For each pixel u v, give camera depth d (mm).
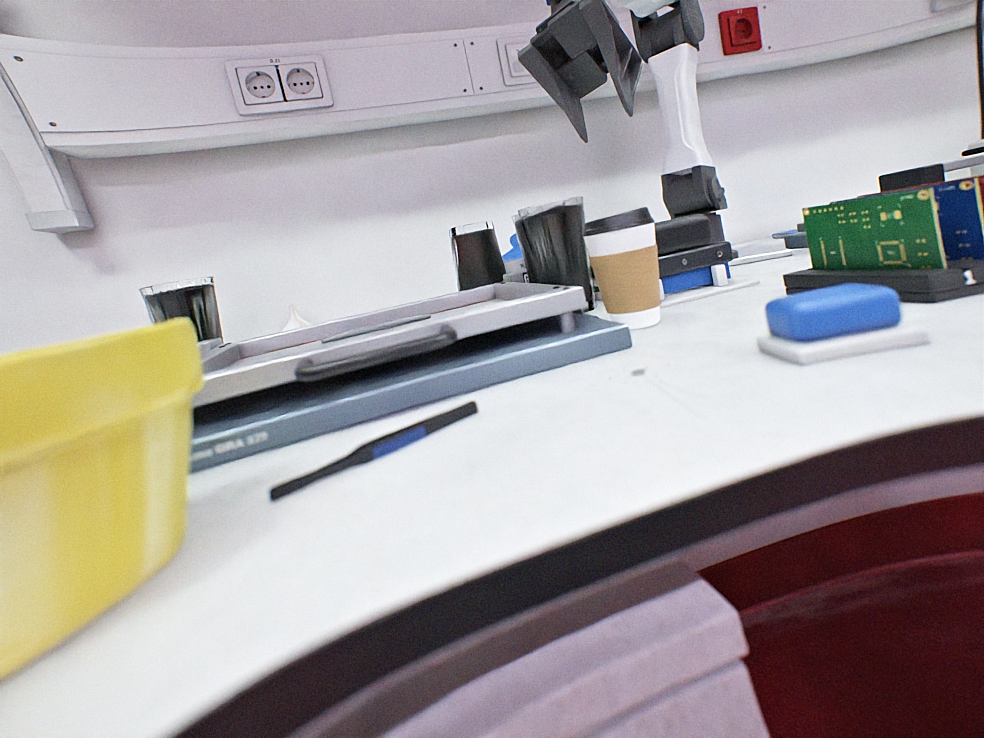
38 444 178
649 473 203
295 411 340
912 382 247
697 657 269
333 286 899
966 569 1198
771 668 1000
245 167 864
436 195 945
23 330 797
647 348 391
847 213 436
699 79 1050
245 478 294
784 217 1142
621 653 263
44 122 740
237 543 221
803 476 197
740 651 275
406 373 384
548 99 948
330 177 897
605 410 279
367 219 913
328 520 221
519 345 399
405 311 607
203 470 326
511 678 262
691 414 252
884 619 1083
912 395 234
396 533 198
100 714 160
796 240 762
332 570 184
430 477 241
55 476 185
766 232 1130
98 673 175
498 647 281
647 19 854
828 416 224
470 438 279
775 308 310
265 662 152
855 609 1101
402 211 929
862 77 1188
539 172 996
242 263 862
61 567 191
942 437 211
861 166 1191
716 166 1098
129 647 180
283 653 152
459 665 276
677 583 299
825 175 1168
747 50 1016
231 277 858
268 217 872
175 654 168
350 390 367
